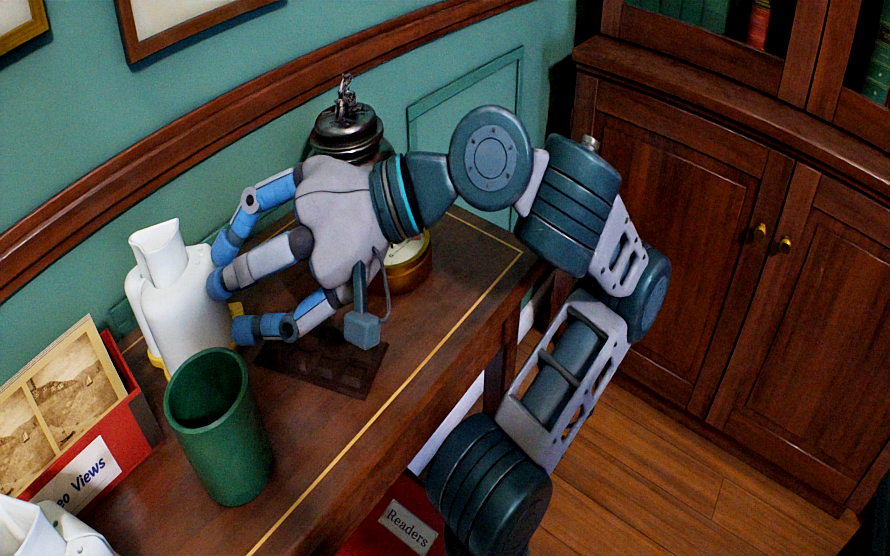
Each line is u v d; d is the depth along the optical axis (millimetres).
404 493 987
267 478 378
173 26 447
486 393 700
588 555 1132
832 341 924
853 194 781
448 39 861
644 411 1423
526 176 371
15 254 365
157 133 477
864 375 888
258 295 539
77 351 382
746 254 1005
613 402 1452
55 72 364
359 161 579
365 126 569
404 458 508
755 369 1102
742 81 972
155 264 393
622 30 1119
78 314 458
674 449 1325
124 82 431
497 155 367
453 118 955
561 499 1242
